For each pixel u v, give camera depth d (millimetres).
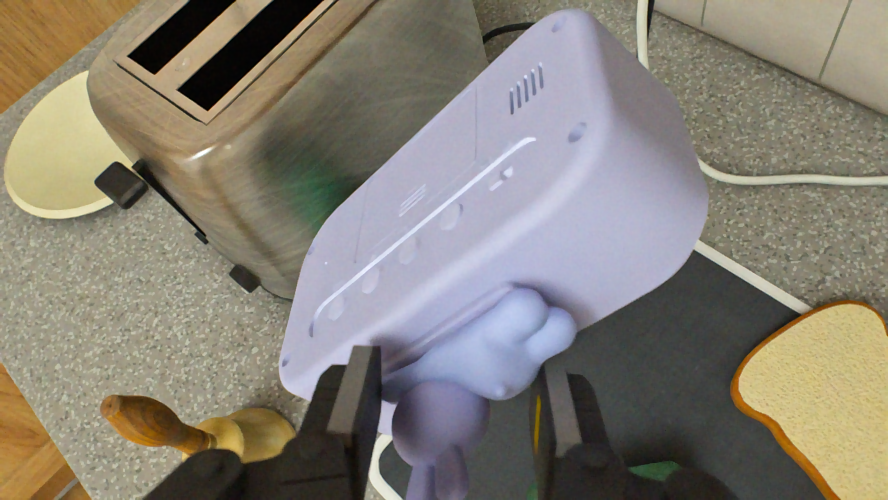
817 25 514
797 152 529
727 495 126
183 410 534
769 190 519
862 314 448
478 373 156
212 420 465
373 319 181
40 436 1143
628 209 149
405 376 176
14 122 732
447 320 173
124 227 632
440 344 169
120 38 458
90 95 441
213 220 443
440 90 511
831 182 507
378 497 473
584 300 166
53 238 644
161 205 636
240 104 406
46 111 708
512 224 152
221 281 583
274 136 412
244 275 522
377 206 218
